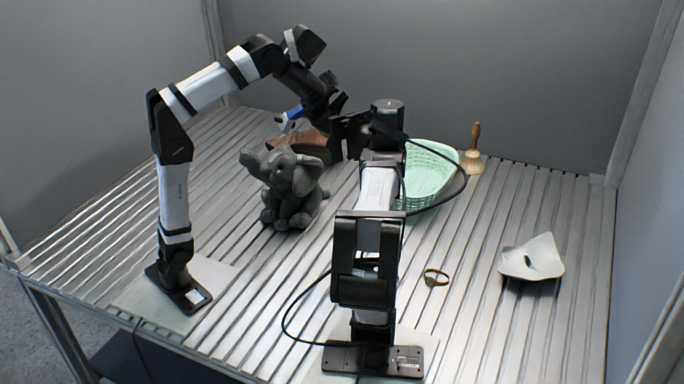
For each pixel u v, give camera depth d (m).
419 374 0.972
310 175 1.320
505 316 1.105
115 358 1.640
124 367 1.612
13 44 1.202
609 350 1.009
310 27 1.653
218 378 1.568
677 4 1.157
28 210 1.336
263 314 1.133
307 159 1.282
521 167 1.563
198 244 1.329
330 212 1.417
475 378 0.988
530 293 1.155
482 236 1.316
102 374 1.594
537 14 1.334
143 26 1.542
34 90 1.275
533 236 1.327
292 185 1.280
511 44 1.404
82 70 1.386
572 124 1.451
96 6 1.380
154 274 1.212
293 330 1.095
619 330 0.964
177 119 0.951
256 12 1.713
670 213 0.809
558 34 1.338
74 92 1.379
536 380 0.979
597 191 1.453
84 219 1.430
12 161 1.266
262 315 1.131
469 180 1.518
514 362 1.013
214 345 1.071
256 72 0.985
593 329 1.070
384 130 0.894
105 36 1.428
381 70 1.625
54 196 1.397
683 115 0.889
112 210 1.460
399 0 1.475
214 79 0.959
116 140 1.549
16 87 1.232
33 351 1.957
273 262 1.265
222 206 1.457
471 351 1.037
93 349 1.954
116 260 1.291
